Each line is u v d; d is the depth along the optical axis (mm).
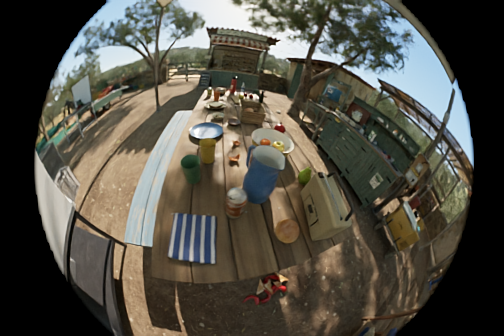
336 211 334
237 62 6059
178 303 447
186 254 277
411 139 860
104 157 1112
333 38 1544
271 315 518
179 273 235
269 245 367
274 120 1136
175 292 513
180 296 503
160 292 456
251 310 546
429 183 1458
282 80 7446
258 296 653
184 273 240
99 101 1635
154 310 293
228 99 1378
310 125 3069
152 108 2595
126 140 1524
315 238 370
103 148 1214
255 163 367
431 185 1259
